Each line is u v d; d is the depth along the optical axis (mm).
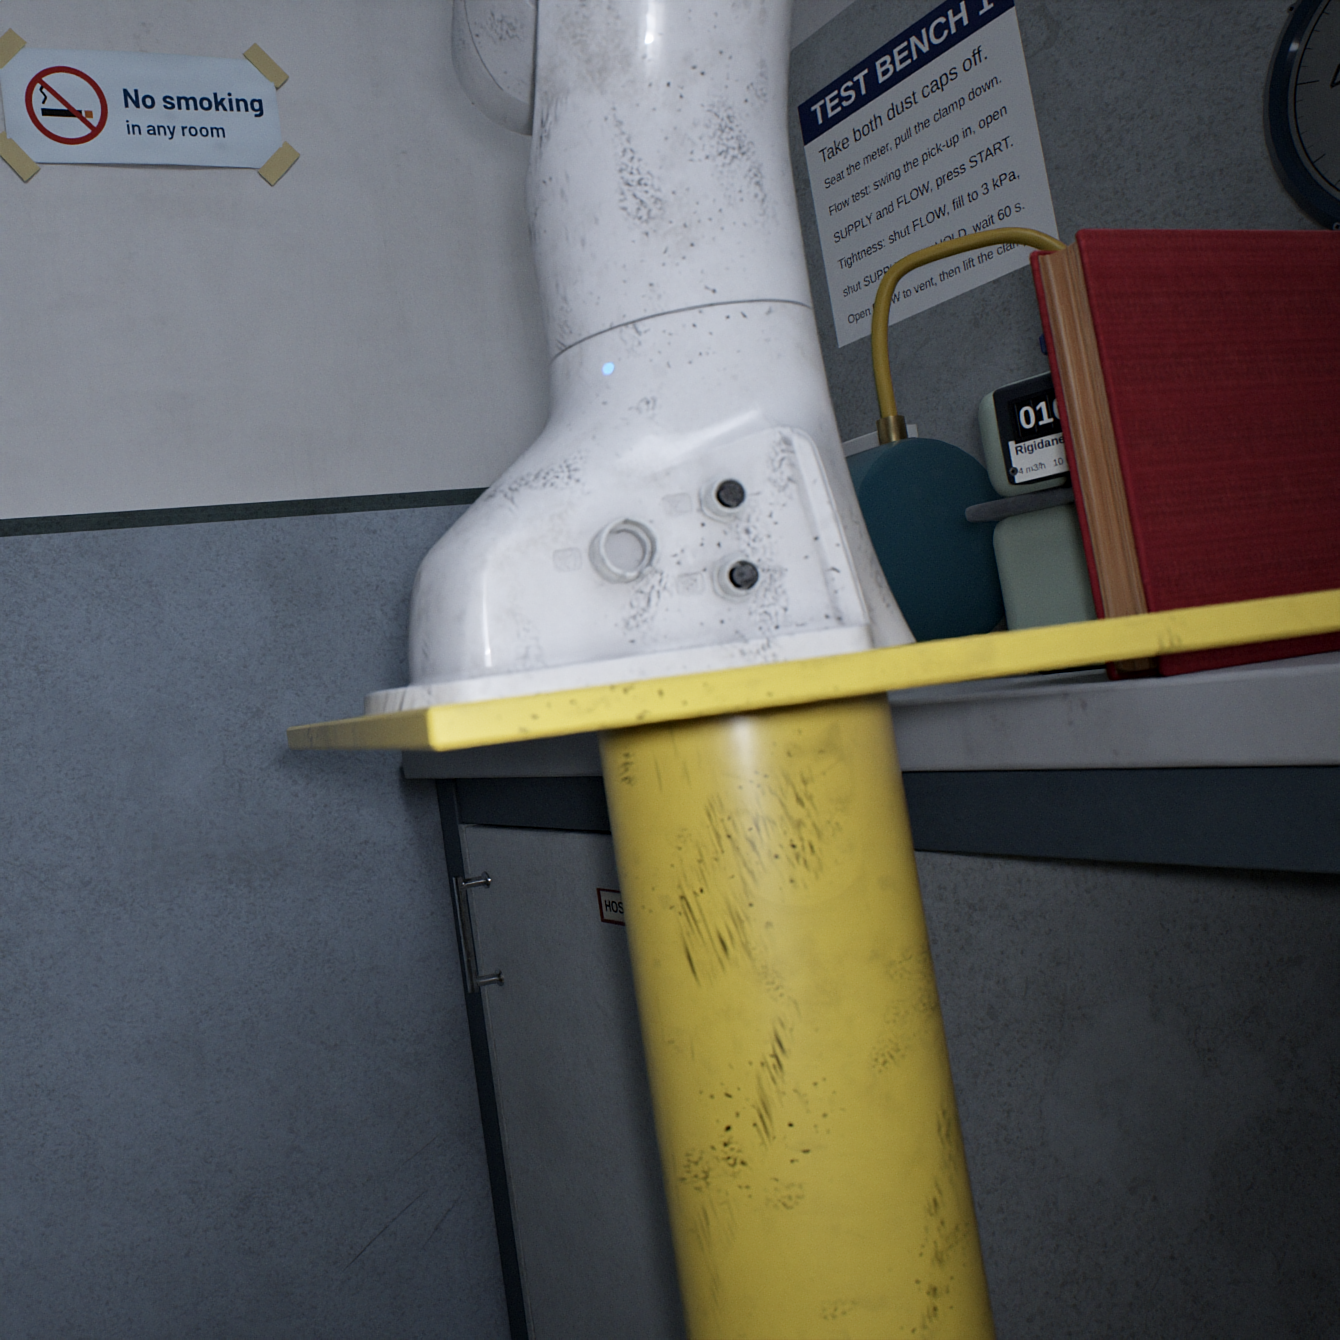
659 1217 1040
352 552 1401
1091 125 1217
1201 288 617
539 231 554
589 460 497
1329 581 619
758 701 368
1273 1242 860
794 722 486
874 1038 476
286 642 1364
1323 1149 885
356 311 1441
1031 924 830
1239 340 621
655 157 510
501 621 484
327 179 1451
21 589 1283
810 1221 473
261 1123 1290
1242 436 613
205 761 1319
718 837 491
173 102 1401
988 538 1258
